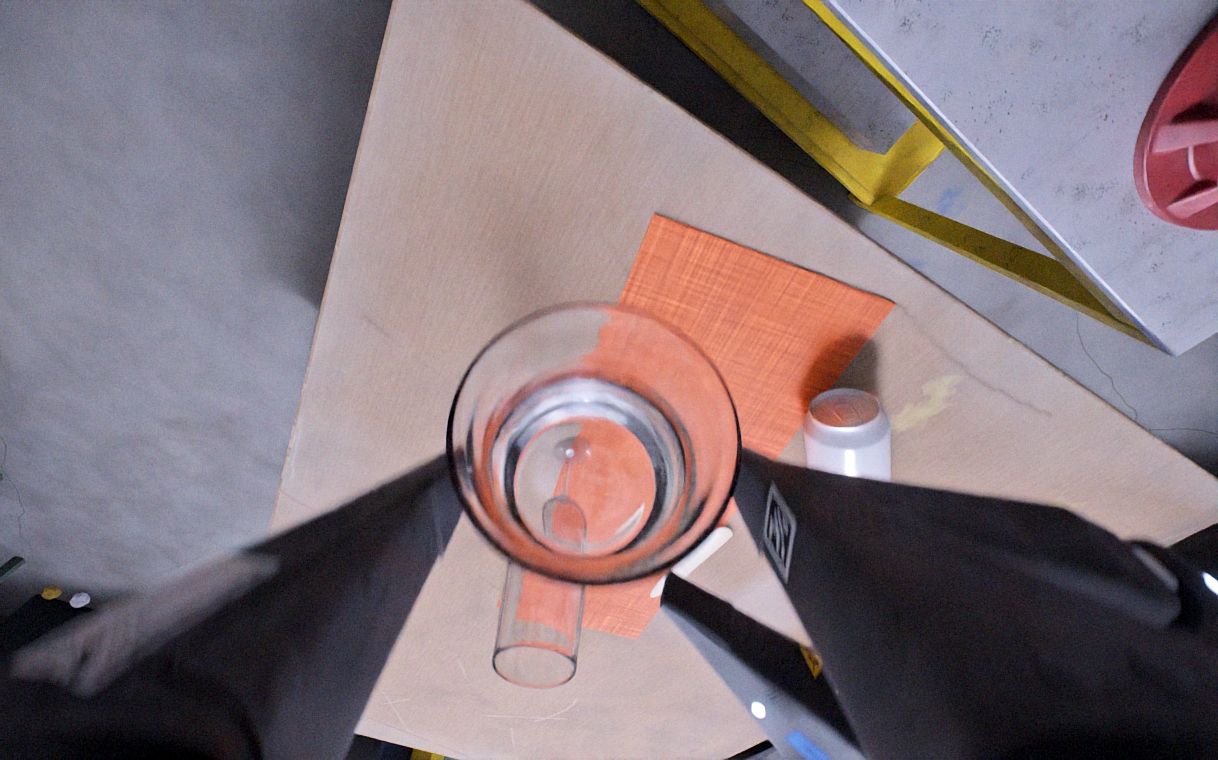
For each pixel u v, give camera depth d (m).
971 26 0.336
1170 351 0.471
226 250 1.261
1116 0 0.325
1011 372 0.393
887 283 0.355
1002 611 0.057
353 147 1.103
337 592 0.067
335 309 0.390
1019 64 0.347
